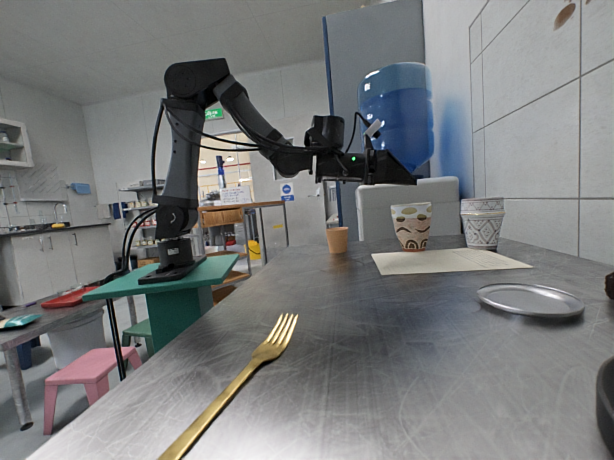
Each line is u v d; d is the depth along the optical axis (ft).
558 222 1.574
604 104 1.243
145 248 14.030
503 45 1.961
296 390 0.612
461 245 1.992
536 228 1.764
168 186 1.649
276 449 0.468
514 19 1.818
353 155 1.746
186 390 0.647
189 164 1.668
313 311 1.045
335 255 2.055
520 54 1.787
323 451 0.456
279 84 12.054
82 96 12.903
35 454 0.503
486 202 1.698
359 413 0.530
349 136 4.028
